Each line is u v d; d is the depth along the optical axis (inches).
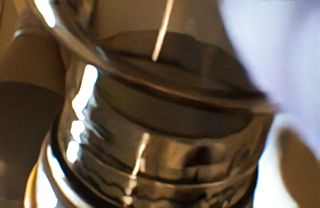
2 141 11.93
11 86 12.42
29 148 12.00
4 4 20.90
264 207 7.28
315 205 6.44
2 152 11.92
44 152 6.19
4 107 12.12
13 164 11.97
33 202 6.31
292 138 6.76
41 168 6.08
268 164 7.19
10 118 12.02
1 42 21.55
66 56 14.46
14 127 11.98
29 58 13.02
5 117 12.03
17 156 11.94
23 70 12.74
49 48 13.47
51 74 12.96
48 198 5.93
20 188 12.31
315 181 6.43
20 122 12.02
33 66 12.88
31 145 12.01
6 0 20.58
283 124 6.90
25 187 12.31
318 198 6.39
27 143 11.99
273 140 7.08
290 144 6.80
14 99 12.23
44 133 12.15
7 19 20.51
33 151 12.03
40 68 12.90
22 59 12.98
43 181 6.01
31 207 6.28
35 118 12.13
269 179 7.18
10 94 12.30
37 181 6.27
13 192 12.38
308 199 6.54
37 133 12.08
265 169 7.24
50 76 12.90
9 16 20.21
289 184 6.83
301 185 6.64
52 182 5.90
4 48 21.10
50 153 6.01
